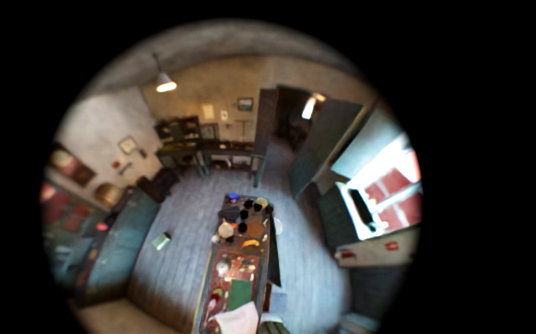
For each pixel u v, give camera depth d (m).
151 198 1.846
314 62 0.489
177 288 1.311
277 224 1.576
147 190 1.775
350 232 1.017
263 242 0.854
